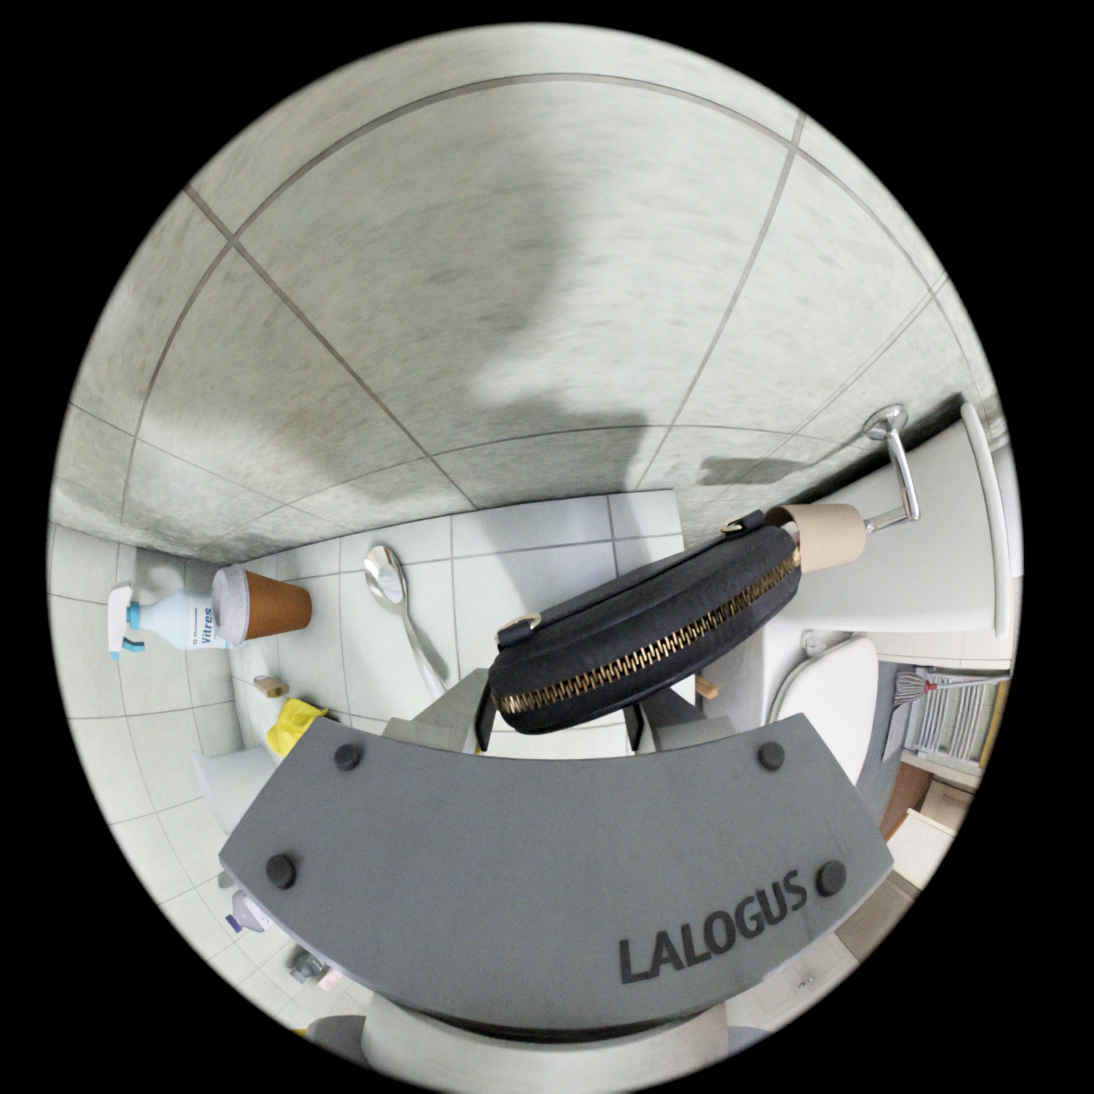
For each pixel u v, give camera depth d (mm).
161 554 159
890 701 504
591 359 97
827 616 208
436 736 65
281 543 262
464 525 257
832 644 319
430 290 60
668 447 168
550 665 63
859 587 157
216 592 158
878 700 535
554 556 244
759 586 56
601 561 239
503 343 87
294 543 272
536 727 65
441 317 71
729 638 56
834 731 252
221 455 88
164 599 134
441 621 249
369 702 247
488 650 240
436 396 110
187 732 151
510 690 66
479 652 241
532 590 242
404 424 124
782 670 334
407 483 188
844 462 152
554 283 64
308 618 264
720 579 59
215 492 116
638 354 93
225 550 235
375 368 85
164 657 144
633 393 118
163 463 58
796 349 67
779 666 336
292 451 116
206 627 201
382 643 253
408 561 260
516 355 94
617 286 64
